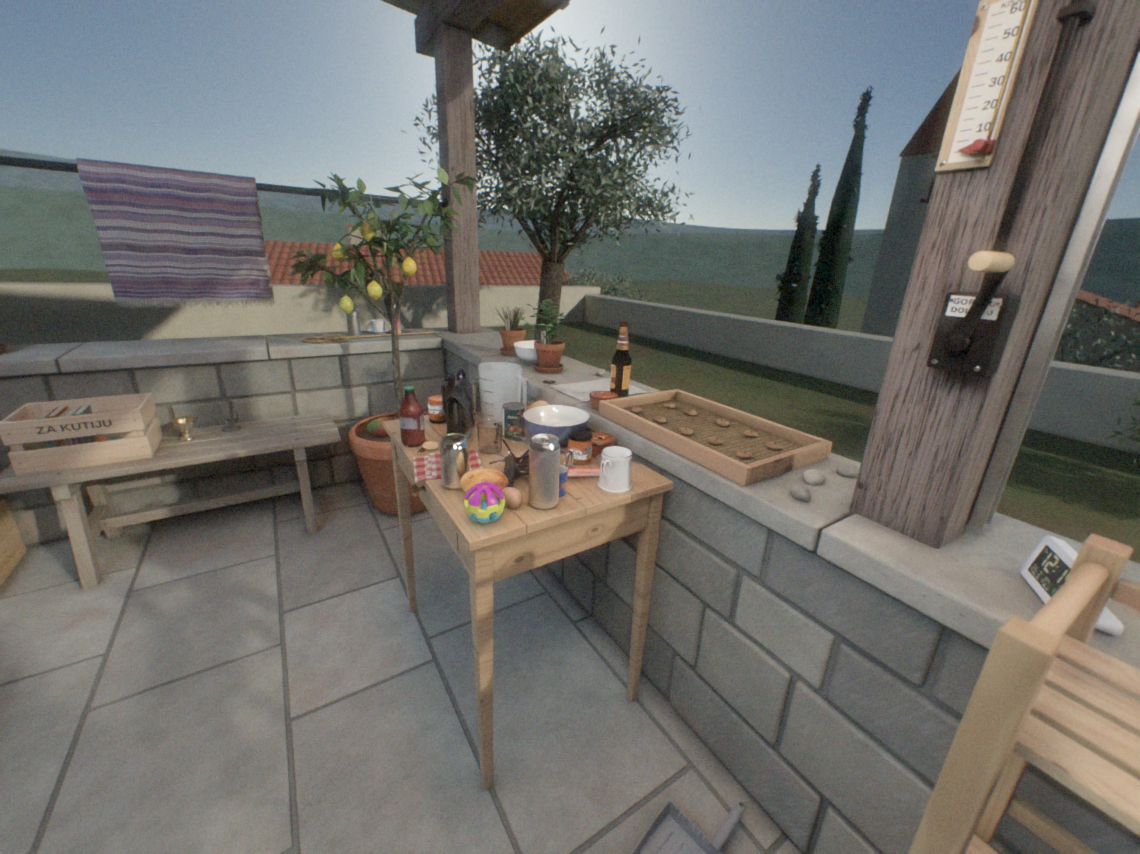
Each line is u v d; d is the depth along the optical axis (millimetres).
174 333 6262
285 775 1184
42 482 1647
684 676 1320
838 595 898
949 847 465
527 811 1127
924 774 814
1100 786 401
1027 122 665
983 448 804
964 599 712
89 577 1785
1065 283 733
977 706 427
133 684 1410
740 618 1120
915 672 801
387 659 1526
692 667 1303
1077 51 618
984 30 680
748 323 6387
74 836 1052
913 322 814
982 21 681
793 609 996
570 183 5080
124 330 5992
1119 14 588
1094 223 700
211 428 2163
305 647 1560
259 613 1695
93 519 1905
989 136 684
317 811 1112
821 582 924
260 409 2313
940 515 822
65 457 1715
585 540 1102
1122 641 643
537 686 1452
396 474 1534
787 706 1049
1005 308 674
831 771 967
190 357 2091
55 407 1844
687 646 1294
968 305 707
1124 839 621
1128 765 421
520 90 4504
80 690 1386
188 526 2194
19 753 1215
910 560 800
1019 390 795
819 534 902
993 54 676
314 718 1328
